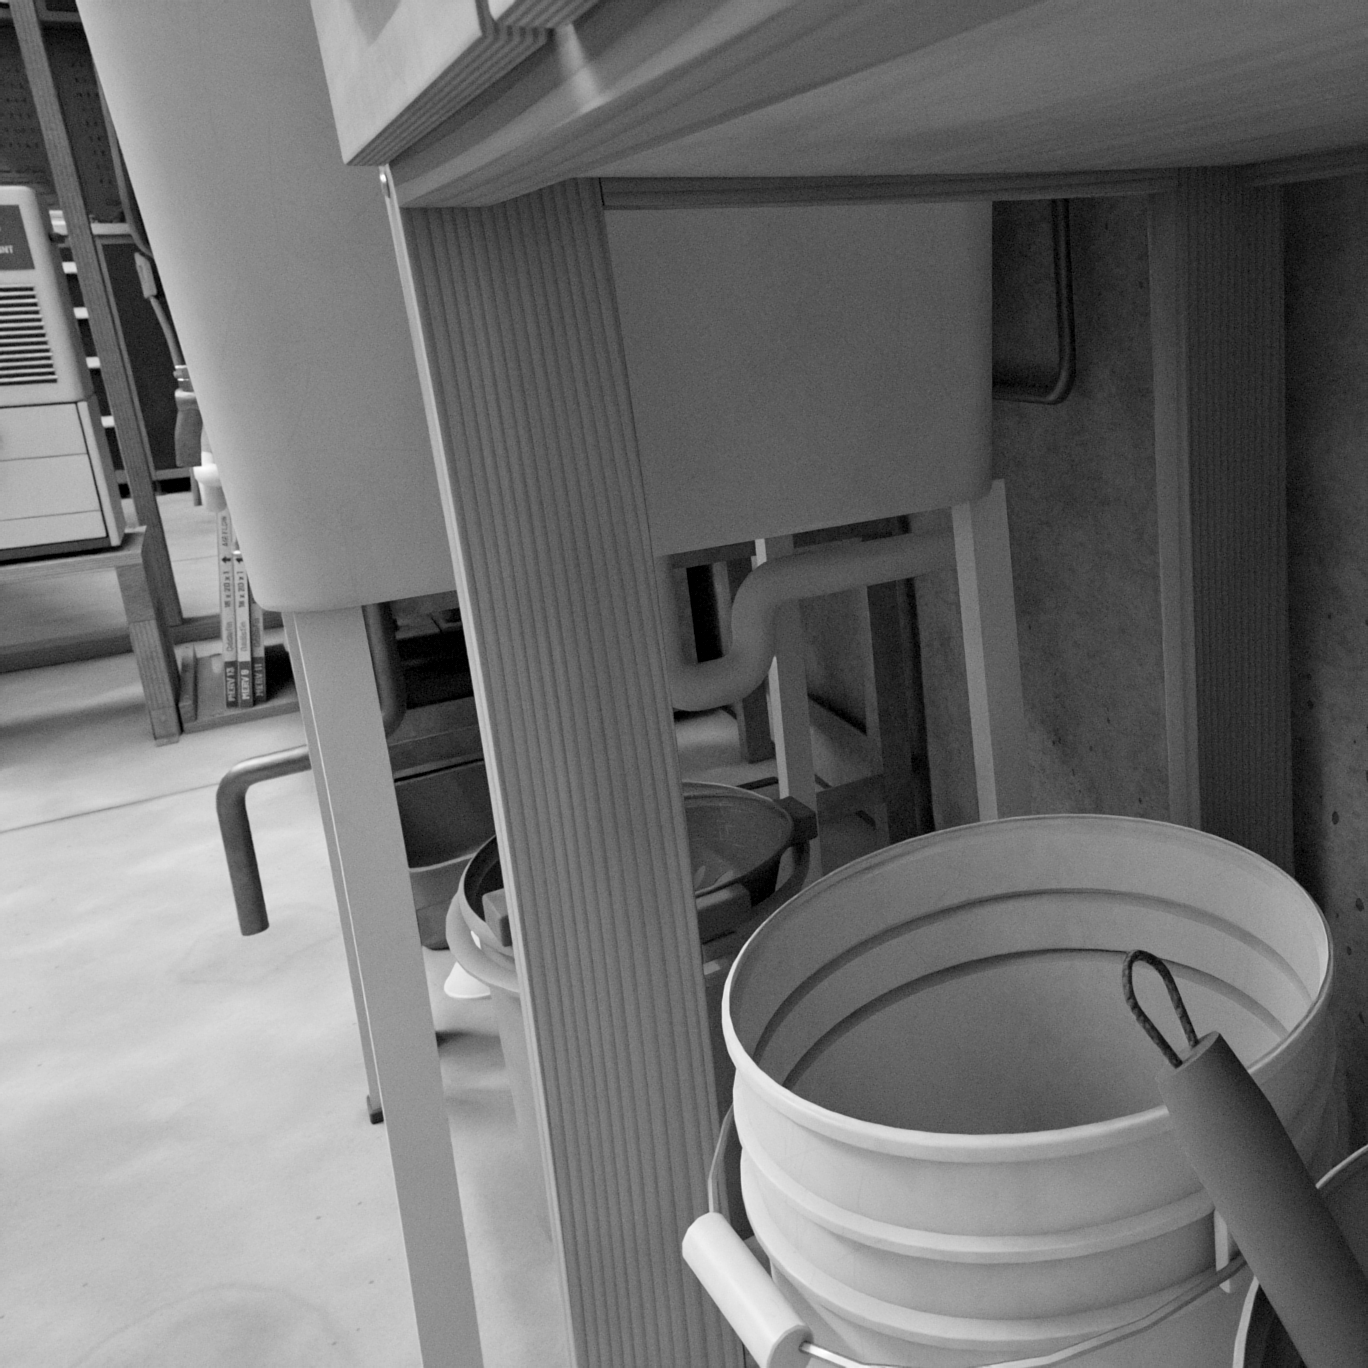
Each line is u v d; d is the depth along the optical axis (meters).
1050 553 1.271
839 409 0.843
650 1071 0.736
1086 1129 0.514
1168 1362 0.556
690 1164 0.758
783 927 0.709
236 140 0.652
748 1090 0.596
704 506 0.808
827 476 0.848
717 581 2.263
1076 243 1.144
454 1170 0.798
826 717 1.821
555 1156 0.715
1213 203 0.852
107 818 2.044
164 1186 1.185
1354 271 0.870
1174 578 0.909
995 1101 0.825
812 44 0.231
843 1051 0.755
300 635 0.720
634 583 0.688
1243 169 0.857
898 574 1.161
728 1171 1.004
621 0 0.271
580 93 0.310
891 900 0.775
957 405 0.889
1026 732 1.376
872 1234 0.536
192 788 2.141
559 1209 0.721
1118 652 1.195
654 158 0.565
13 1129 1.290
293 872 1.795
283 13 0.652
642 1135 0.739
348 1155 1.198
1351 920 0.980
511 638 0.660
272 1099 1.293
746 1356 0.798
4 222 2.207
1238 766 0.943
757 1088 0.564
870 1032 0.771
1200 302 0.859
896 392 0.863
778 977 0.700
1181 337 0.858
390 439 0.711
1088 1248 0.523
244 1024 1.430
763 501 0.828
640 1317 0.757
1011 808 0.978
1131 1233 0.527
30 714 2.605
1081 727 1.275
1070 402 1.195
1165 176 0.829
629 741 0.699
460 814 1.813
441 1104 0.789
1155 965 0.440
